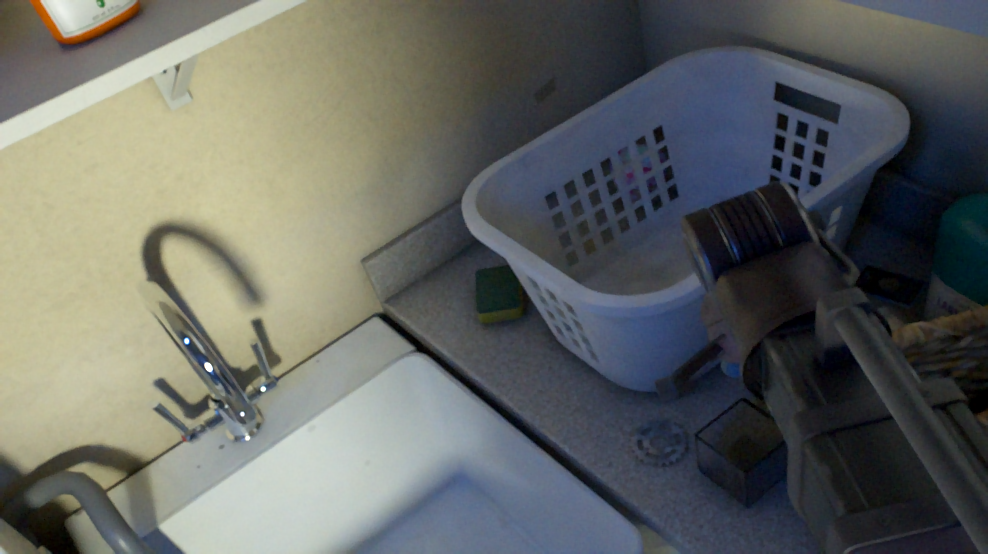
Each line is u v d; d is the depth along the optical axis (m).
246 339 1.285
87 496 1.109
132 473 1.270
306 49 1.129
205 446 1.272
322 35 1.134
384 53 1.204
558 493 1.176
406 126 1.284
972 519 0.333
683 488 1.048
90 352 1.140
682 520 1.018
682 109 1.322
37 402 1.126
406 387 1.356
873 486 0.388
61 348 1.112
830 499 0.397
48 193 1.013
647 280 1.313
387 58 1.210
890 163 1.258
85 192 1.039
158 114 1.050
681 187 1.382
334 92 1.184
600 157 1.267
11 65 0.738
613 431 1.129
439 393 1.355
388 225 1.351
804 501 0.447
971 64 1.069
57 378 1.128
